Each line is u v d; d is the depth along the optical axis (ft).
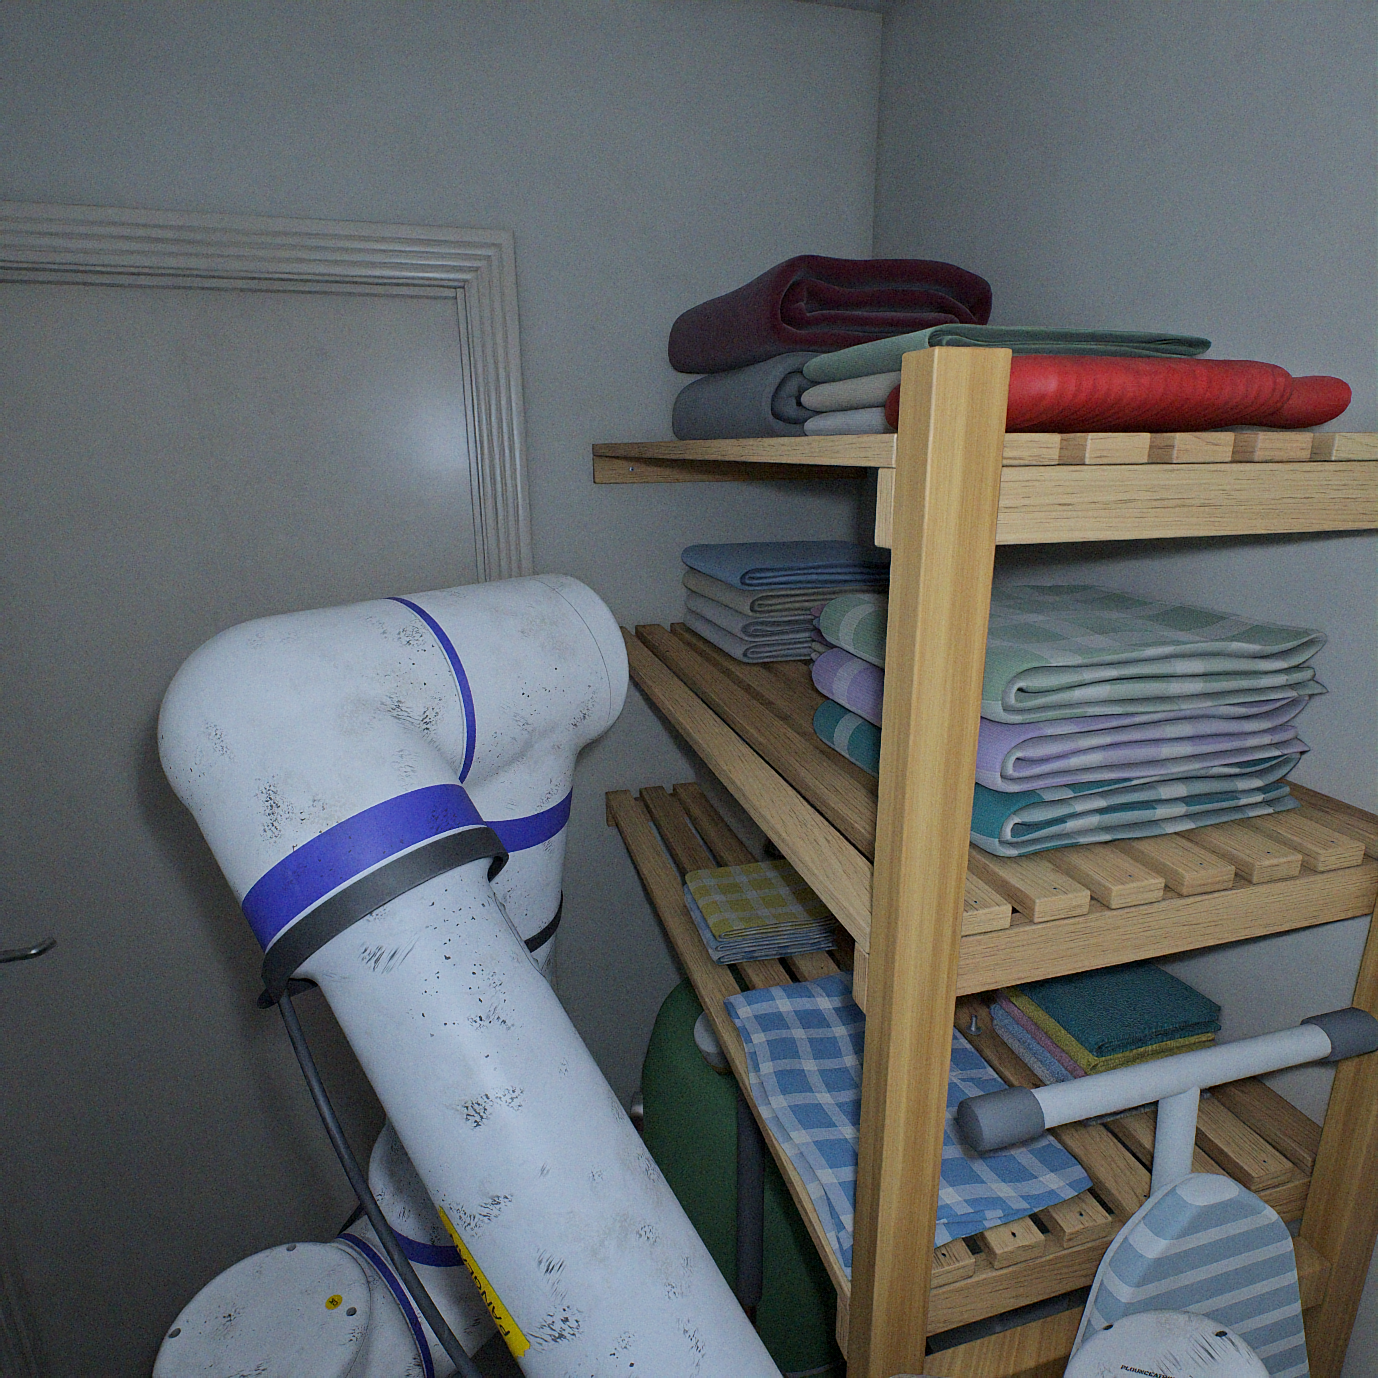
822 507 4.953
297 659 1.461
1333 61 2.252
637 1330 1.225
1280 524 1.784
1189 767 2.159
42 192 3.617
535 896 2.046
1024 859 2.062
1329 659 2.392
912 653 1.504
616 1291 1.239
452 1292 2.429
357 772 1.414
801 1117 2.542
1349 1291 2.423
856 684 2.526
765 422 3.229
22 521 4.049
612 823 5.029
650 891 3.953
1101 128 3.029
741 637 3.865
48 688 4.258
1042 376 1.630
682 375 4.542
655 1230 1.309
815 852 2.105
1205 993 2.898
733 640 4.011
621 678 2.007
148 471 4.138
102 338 3.952
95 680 4.307
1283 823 2.247
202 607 4.356
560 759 1.942
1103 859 2.059
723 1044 2.934
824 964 3.336
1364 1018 2.122
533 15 3.940
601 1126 1.357
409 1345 2.339
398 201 3.982
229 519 4.287
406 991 1.342
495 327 4.184
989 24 3.564
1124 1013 2.593
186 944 4.770
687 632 4.615
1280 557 2.508
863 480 4.957
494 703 1.713
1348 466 1.795
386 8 3.781
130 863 4.578
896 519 1.519
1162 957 3.068
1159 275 2.841
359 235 3.922
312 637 1.509
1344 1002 2.431
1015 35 3.418
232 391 4.149
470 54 3.911
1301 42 2.328
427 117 3.928
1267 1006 2.672
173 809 4.568
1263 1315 2.045
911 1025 1.711
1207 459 1.699
